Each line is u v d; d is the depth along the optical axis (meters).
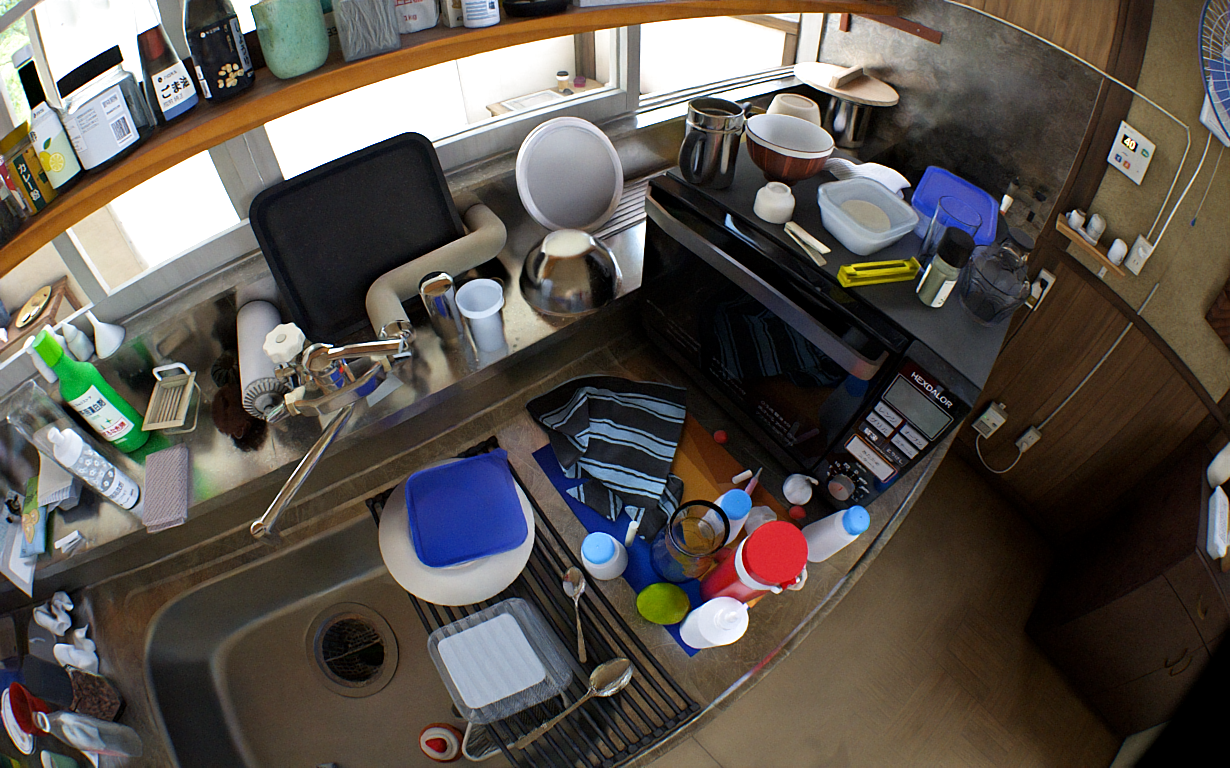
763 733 0.760
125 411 0.510
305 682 0.499
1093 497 0.721
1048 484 0.922
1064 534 0.827
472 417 0.733
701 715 0.368
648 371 0.794
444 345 0.711
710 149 0.572
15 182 0.245
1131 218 0.551
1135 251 0.548
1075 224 0.699
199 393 0.628
